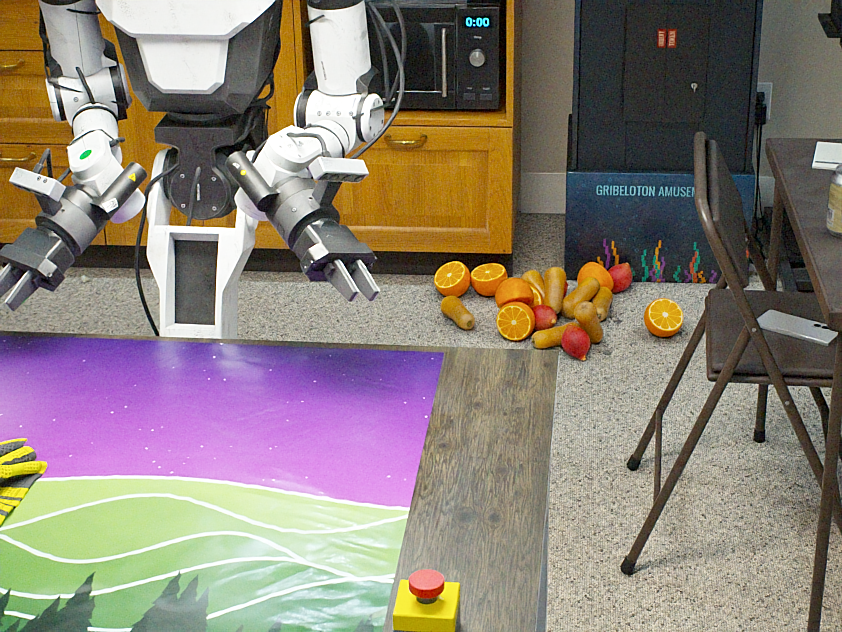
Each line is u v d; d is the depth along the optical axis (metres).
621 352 4.075
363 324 4.249
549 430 2.243
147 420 2.287
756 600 3.102
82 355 2.478
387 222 4.387
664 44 4.195
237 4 2.432
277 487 2.116
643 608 3.085
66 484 2.132
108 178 2.489
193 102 2.540
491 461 2.169
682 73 4.223
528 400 2.324
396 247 4.409
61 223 2.437
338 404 2.321
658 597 3.116
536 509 2.058
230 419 2.285
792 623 3.033
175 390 2.368
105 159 2.481
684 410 3.794
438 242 4.391
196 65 2.494
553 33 4.722
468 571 1.935
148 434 2.250
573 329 4.032
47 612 1.869
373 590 1.901
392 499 2.084
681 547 3.272
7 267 2.437
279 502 2.082
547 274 4.247
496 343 4.134
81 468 2.169
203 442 2.227
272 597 1.891
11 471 2.108
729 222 2.944
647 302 4.344
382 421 2.273
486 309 4.321
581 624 3.042
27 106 4.336
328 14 2.498
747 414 3.771
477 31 4.176
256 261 4.564
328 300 4.391
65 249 2.436
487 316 4.281
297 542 1.996
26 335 2.548
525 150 4.883
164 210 2.668
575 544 3.288
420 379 2.387
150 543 2.000
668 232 4.394
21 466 2.124
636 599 3.112
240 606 1.876
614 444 3.655
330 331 4.214
